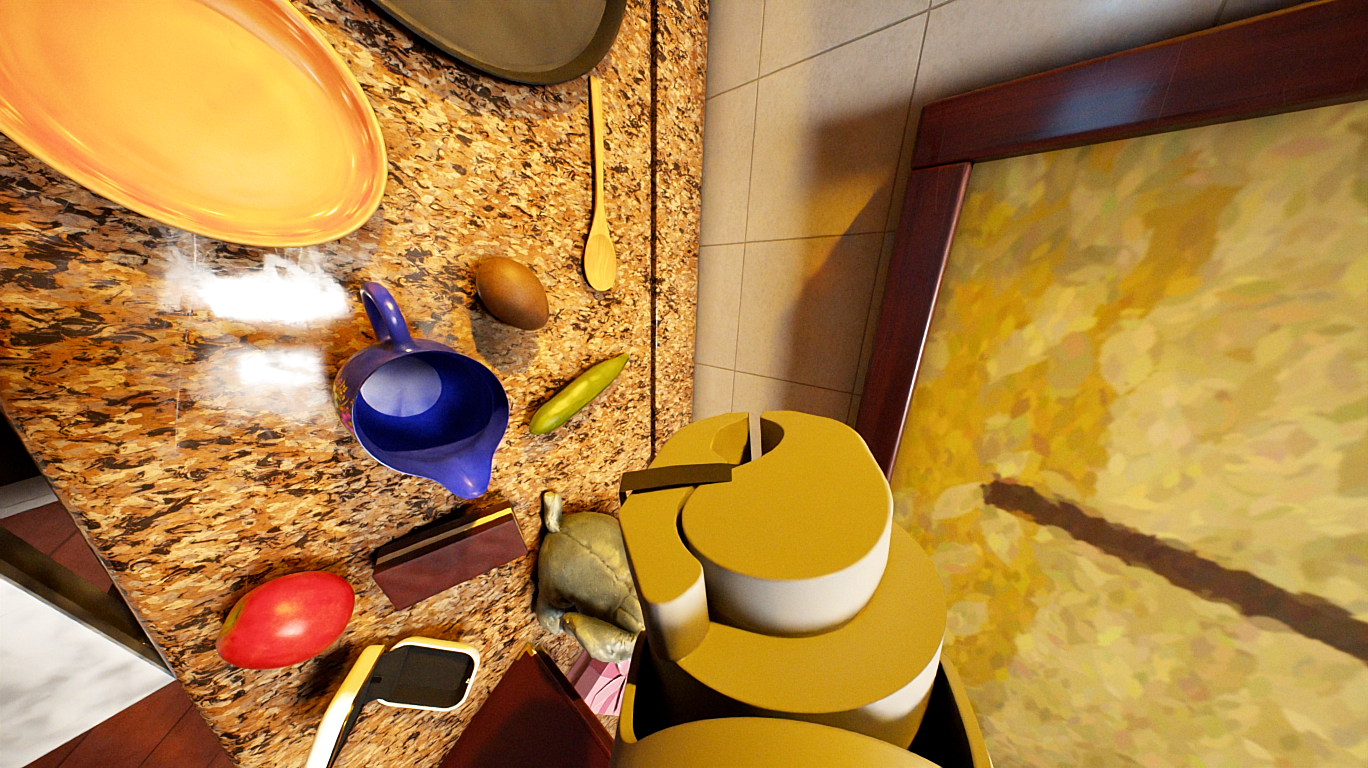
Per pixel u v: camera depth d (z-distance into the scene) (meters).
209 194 0.220
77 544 0.693
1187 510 0.295
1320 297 0.237
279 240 0.233
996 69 0.324
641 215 0.478
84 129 0.187
